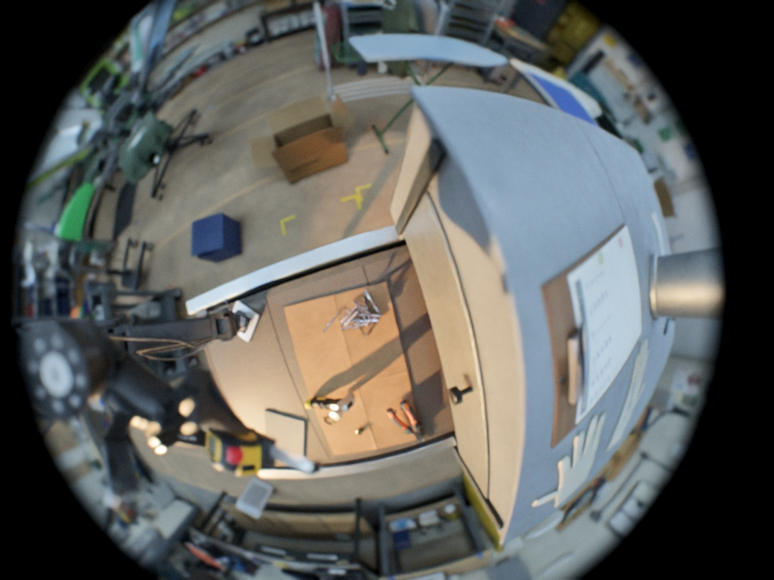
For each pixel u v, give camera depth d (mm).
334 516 1092
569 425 128
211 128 1445
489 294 184
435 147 165
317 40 1151
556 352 132
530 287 138
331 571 460
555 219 140
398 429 491
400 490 1298
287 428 488
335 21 811
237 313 459
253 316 496
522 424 134
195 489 1264
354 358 500
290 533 1068
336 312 504
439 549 759
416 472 1308
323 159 1264
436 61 1353
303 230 1387
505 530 124
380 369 499
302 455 484
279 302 510
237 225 1347
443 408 497
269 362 504
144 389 87
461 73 1472
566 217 140
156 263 1385
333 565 516
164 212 1407
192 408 105
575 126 148
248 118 1441
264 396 499
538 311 137
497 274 162
